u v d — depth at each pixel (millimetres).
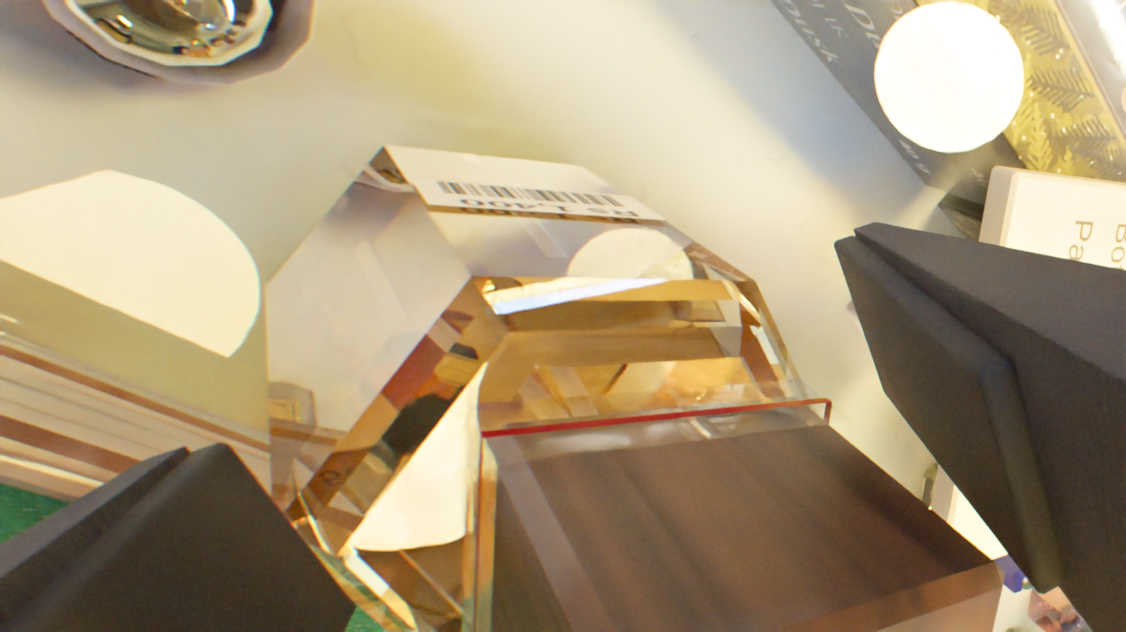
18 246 219
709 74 328
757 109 346
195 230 242
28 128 214
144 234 235
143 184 231
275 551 51
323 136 254
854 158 386
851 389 431
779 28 341
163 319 243
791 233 376
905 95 321
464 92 275
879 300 55
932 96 304
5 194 215
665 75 317
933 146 359
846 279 65
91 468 78
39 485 76
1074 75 306
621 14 299
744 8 329
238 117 240
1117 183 192
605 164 312
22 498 86
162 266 239
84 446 78
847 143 381
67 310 229
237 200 246
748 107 343
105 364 238
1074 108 312
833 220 389
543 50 286
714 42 325
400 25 258
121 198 229
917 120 343
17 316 223
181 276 243
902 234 59
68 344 232
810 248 386
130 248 234
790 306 389
